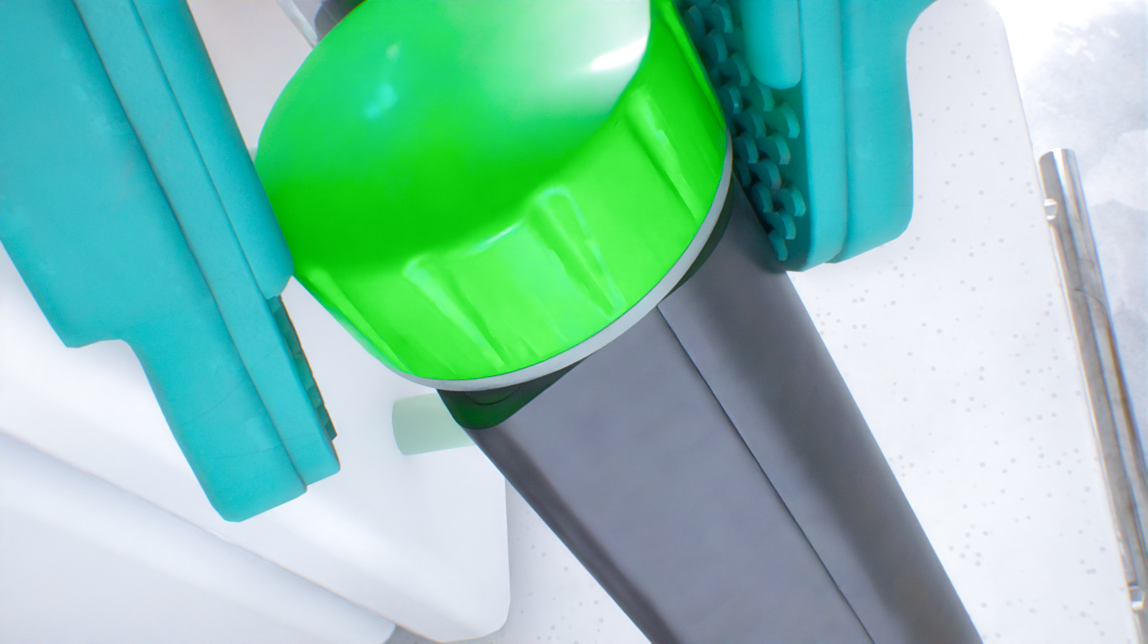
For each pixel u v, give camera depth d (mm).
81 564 268
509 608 352
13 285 177
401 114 117
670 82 112
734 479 134
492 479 352
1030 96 1355
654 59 110
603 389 121
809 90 112
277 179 122
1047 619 333
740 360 126
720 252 119
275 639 337
